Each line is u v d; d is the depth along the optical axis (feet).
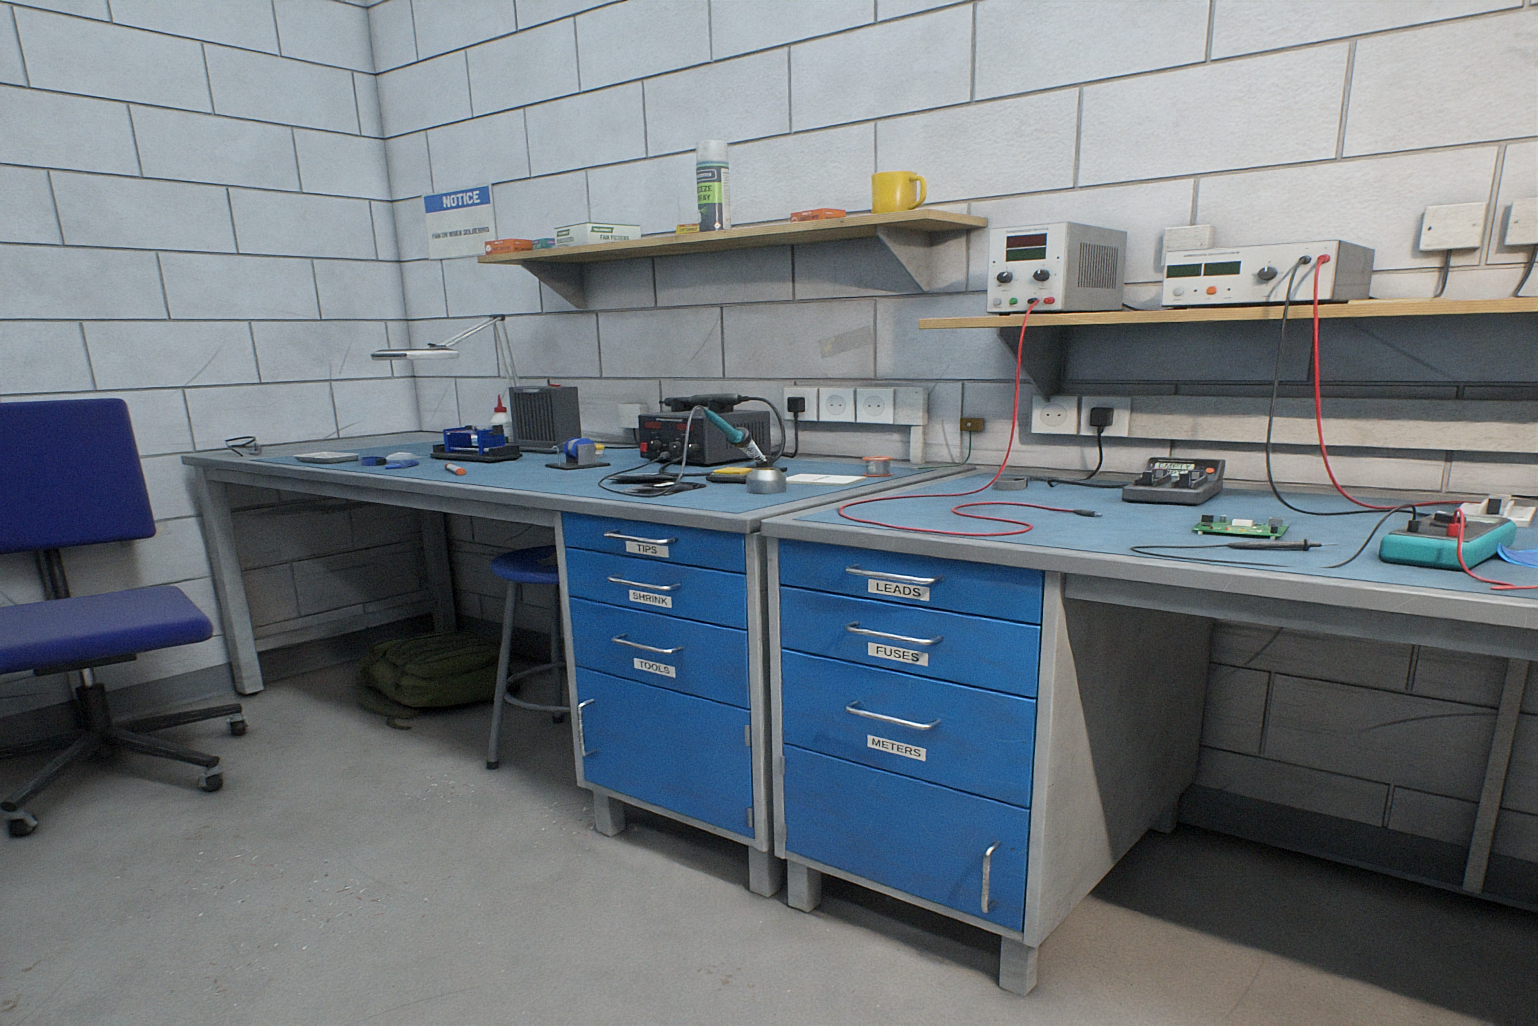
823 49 6.682
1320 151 5.149
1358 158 5.078
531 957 5.209
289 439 9.453
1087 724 4.628
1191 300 4.827
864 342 7.037
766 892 5.705
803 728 5.144
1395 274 5.083
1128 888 5.710
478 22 8.531
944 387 6.751
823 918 5.493
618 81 7.784
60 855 6.394
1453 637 3.349
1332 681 5.745
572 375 8.898
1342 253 4.482
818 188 6.960
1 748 7.297
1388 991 4.765
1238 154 5.375
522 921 5.537
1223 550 3.964
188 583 8.975
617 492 5.850
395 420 10.243
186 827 6.731
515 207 8.811
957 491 5.620
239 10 8.548
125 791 7.307
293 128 9.032
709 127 7.381
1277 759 6.042
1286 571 3.600
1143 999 4.757
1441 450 5.145
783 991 4.885
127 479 7.895
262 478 8.050
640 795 6.073
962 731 4.563
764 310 7.484
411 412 10.364
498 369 9.497
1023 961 4.747
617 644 5.861
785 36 6.827
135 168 8.154
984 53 6.053
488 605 10.507
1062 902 4.773
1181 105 5.482
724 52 7.148
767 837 5.544
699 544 5.270
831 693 4.975
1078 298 5.361
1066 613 4.209
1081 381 6.205
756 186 7.261
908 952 5.169
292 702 9.070
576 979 5.019
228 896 5.865
